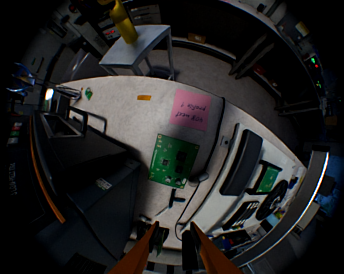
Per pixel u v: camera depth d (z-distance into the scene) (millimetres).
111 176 73
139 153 155
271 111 912
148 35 241
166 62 971
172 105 145
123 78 145
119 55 259
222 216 140
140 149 154
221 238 147
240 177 112
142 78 143
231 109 139
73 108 92
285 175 120
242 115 138
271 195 116
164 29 232
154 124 149
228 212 138
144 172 157
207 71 953
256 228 164
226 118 141
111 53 258
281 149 134
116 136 155
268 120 935
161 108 146
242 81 922
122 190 81
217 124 143
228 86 953
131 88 146
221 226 144
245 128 123
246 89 930
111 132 155
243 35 378
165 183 141
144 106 148
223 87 961
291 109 651
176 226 169
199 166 151
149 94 145
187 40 727
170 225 169
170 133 149
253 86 909
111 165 83
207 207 139
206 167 146
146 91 145
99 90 150
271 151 121
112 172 81
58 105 110
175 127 148
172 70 710
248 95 937
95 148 74
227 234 152
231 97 966
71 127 80
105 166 71
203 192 155
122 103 149
